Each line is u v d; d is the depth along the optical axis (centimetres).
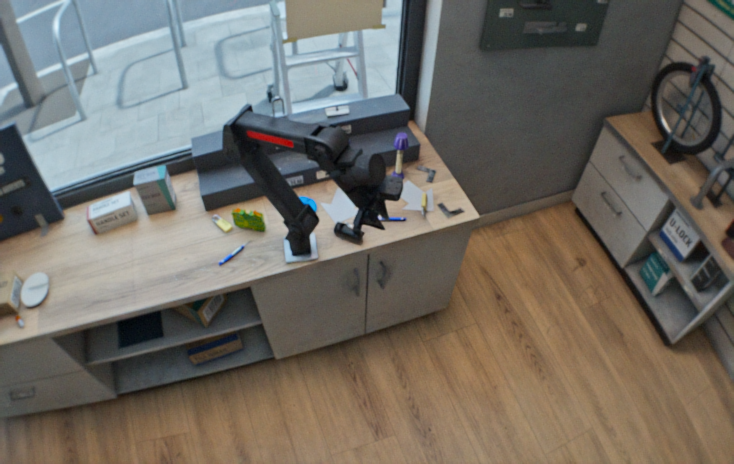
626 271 194.5
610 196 192.5
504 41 136.5
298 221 112.9
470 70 144.6
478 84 150.6
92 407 151.6
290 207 112.0
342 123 141.5
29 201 118.1
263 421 157.0
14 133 99.3
